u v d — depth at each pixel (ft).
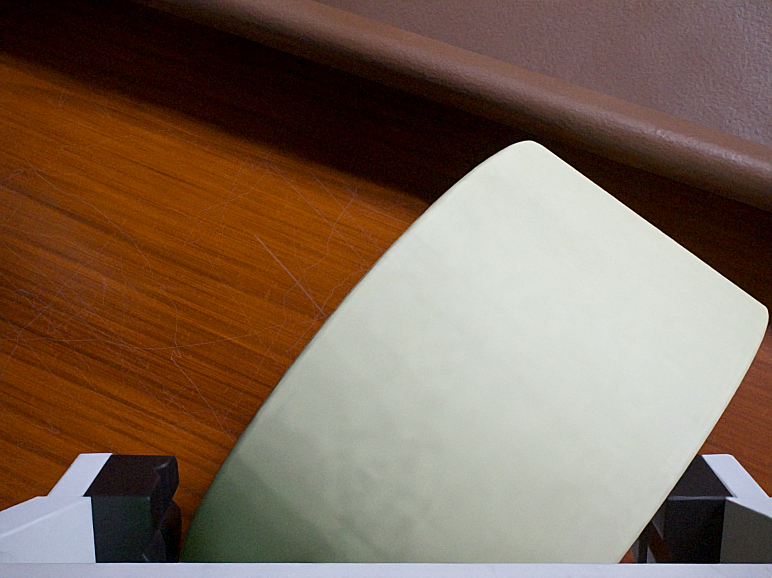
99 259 0.799
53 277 0.798
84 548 0.418
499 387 0.405
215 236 0.797
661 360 0.418
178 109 0.831
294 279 0.782
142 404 0.763
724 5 0.808
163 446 0.753
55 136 0.833
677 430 0.401
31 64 0.854
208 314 0.779
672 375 0.415
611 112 0.716
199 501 0.740
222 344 0.772
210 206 0.805
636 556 0.470
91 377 0.773
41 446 0.760
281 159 0.811
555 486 0.391
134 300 0.787
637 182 0.782
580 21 0.814
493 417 0.401
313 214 0.796
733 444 0.721
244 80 0.834
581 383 0.406
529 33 0.815
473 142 0.802
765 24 0.801
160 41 0.851
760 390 0.730
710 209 0.771
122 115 0.834
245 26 0.769
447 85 0.732
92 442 0.758
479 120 0.807
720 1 0.809
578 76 0.801
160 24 0.855
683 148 0.704
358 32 0.750
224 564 0.312
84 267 0.798
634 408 0.404
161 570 0.307
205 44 0.846
